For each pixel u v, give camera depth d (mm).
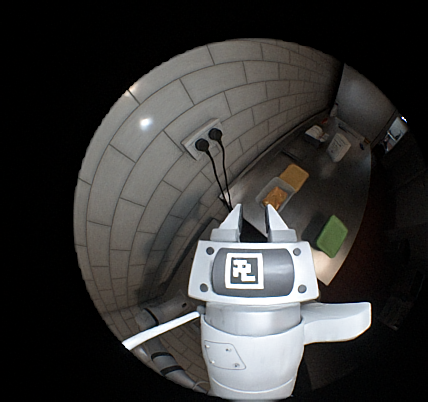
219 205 565
